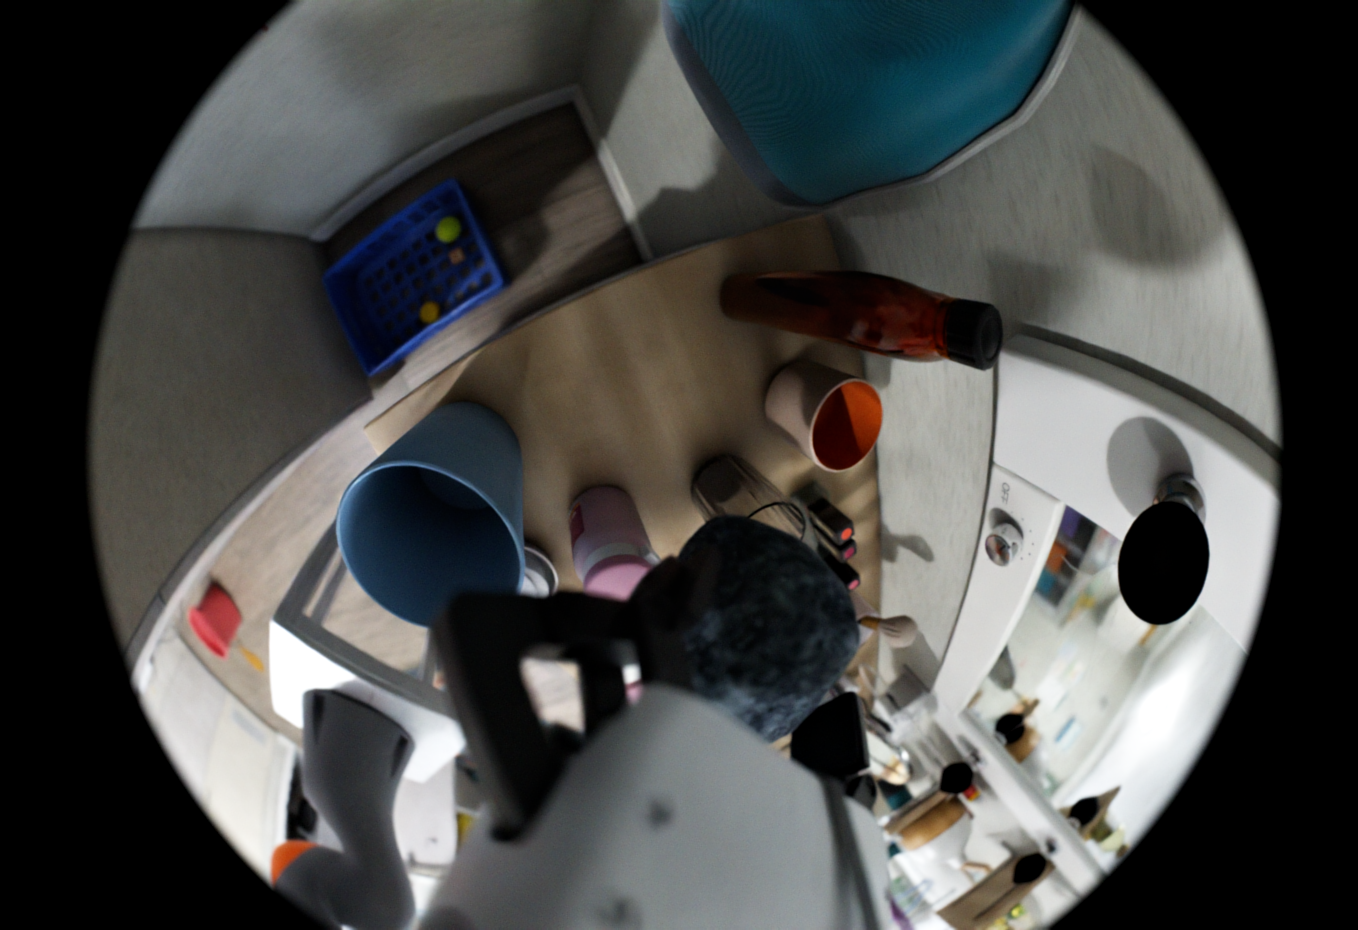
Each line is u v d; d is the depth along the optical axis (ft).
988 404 0.775
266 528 2.616
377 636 3.635
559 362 0.935
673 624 0.286
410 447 0.538
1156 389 0.264
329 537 1.578
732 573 0.415
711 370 1.070
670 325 0.987
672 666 0.245
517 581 0.639
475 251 2.626
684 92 1.158
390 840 0.692
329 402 1.890
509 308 2.954
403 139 1.573
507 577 0.703
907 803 1.710
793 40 0.346
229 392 0.911
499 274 2.354
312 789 0.596
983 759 0.965
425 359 2.852
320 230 1.810
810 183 0.646
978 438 0.856
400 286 2.493
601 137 2.364
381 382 2.762
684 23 0.449
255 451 1.072
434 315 2.616
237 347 0.986
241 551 2.487
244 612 2.663
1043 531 0.594
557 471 1.043
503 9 0.802
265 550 2.669
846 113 0.408
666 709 0.185
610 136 2.217
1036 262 0.459
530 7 0.879
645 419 1.066
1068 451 0.478
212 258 0.658
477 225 2.194
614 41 1.236
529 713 0.166
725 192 1.436
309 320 1.771
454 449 0.589
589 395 0.993
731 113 0.607
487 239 2.590
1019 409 0.579
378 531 0.637
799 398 0.977
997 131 0.273
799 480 1.322
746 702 0.347
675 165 1.674
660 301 0.954
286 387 1.435
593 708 0.247
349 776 0.812
